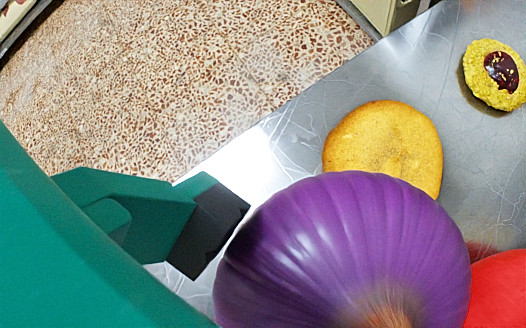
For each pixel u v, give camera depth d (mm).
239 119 1184
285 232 71
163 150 1229
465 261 69
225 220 65
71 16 1530
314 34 1183
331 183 76
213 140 1191
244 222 83
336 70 243
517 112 206
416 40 233
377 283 62
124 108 1309
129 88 1322
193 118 1225
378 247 65
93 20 1471
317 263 67
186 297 236
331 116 238
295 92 1157
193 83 1254
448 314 65
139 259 63
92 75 1392
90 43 1440
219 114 1205
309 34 1187
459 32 226
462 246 70
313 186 77
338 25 1170
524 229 190
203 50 1273
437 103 222
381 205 69
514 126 205
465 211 204
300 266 67
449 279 65
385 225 67
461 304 67
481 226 199
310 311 65
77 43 1466
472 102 216
